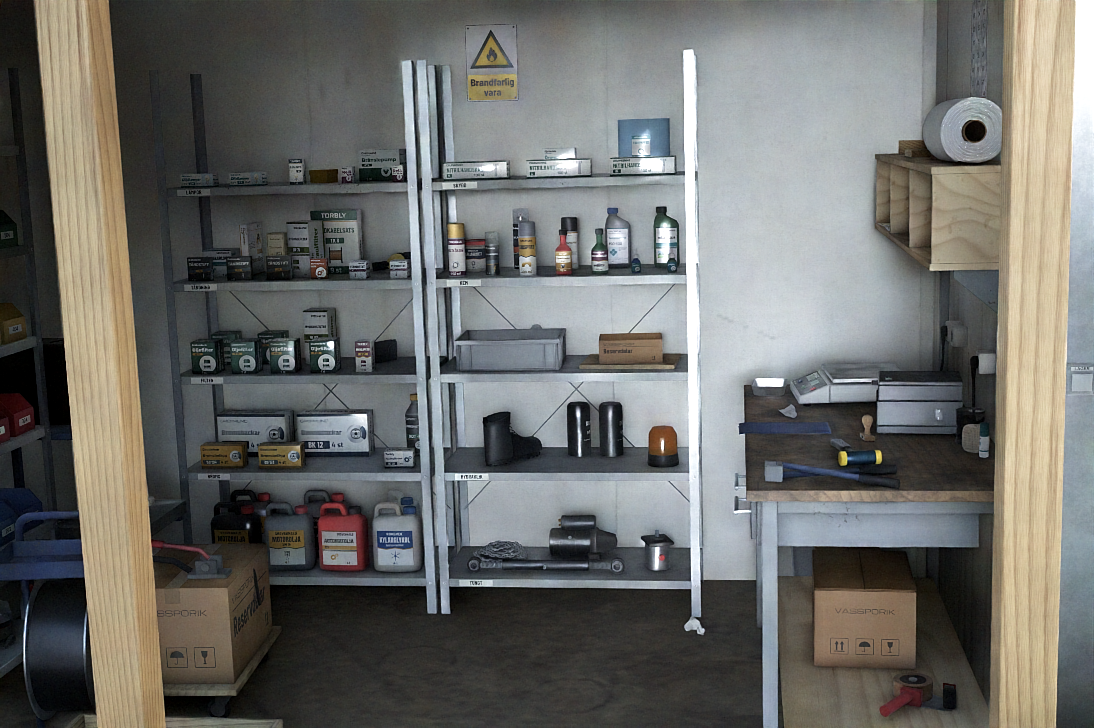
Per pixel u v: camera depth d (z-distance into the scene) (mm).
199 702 4816
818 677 4336
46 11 2613
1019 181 2445
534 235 5414
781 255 5680
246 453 5753
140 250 6016
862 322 5684
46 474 5174
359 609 5706
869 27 5493
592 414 5886
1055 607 2560
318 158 5853
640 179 5249
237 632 4680
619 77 5645
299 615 5657
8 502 4984
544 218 5776
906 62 5497
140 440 2818
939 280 5448
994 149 3636
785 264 5684
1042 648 2575
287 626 5534
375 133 5806
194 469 5716
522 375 5428
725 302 5740
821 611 4392
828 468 3976
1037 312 2478
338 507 5725
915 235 4100
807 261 5671
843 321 5693
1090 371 3509
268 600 5075
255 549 4993
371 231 5876
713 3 5552
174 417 6121
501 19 5666
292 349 5584
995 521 2623
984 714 4032
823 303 5691
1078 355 3550
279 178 5888
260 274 5809
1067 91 2411
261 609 4979
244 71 5832
